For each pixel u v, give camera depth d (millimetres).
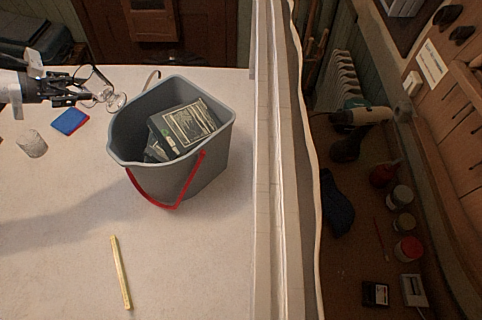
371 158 1097
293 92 437
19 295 810
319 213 255
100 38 2177
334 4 1853
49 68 1404
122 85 1318
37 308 790
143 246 900
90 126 1177
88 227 932
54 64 1934
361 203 990
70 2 1934
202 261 875
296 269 224
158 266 866
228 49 2205
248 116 1212
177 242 908
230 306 805
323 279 849
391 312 791
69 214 957
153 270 859
